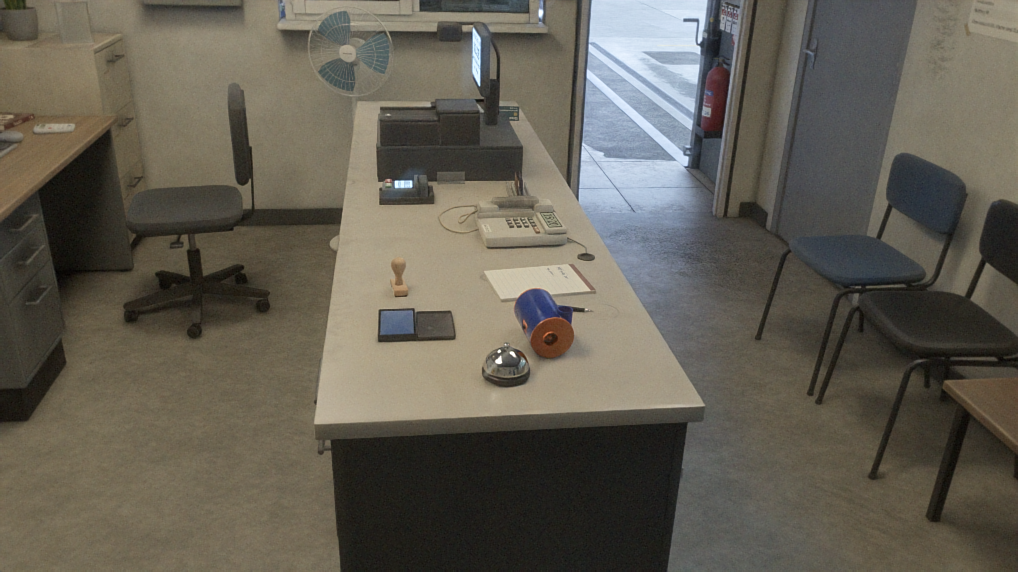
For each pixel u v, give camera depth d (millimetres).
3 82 3774
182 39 4268
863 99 3894
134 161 4331
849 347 3609
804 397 3231
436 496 1443
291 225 4720
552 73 4579
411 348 1577
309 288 3981
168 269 4130
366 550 1471
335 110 4511
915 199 3259
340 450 1380
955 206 3047
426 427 1374
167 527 2470
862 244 3395
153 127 4426
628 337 1643
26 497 2572
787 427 3041
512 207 2149
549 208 2158
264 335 3549
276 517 2524
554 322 1530
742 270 4333
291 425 2959
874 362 3496
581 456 1448
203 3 4120
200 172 4554
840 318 3861
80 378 3198
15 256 2833
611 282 1877
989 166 3057
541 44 4508
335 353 1551
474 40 2680
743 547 2467
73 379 3190
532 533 1503
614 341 1626
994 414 2296
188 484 2651
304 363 3349
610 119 7246
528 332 1549
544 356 1555
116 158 4050
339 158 4620
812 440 2972
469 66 4506
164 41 4261
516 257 1990
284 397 3121
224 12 4241
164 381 3196
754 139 4885
